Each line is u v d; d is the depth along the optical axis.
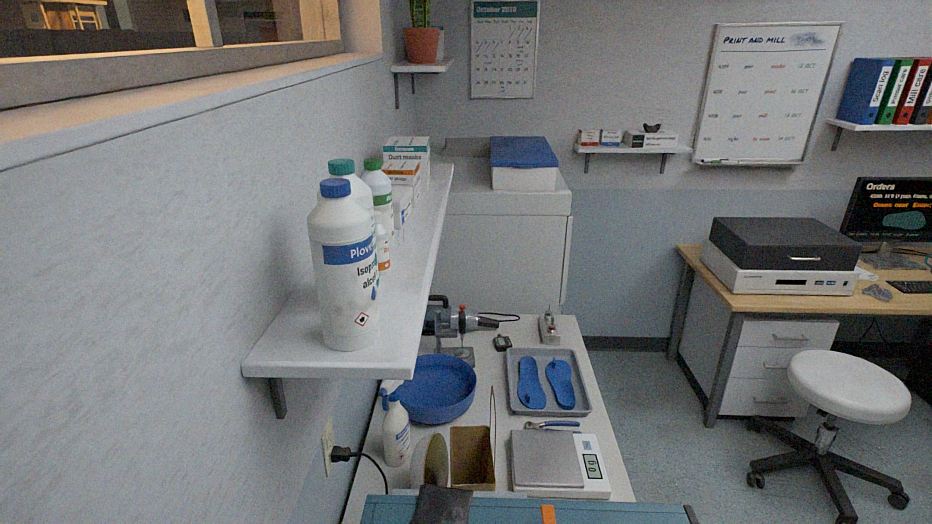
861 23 2.359
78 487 0.422
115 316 0.460
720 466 2.330
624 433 2.516
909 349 2.994
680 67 2.461
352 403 1.333
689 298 2.876
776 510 2.123
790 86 2.470
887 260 2.589
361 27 1.651
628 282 2.963
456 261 2.018
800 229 2.348
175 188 0.547
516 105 2.562
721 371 2.400
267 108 0.778
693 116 2.555
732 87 2.481
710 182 2.695
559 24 2.400
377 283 0.835
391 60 1.849
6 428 0.358
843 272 2.221
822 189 2.691
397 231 1.151
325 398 1.095
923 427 2.566
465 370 1.584
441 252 2.004
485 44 2.440
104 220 0.445
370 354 0.716
